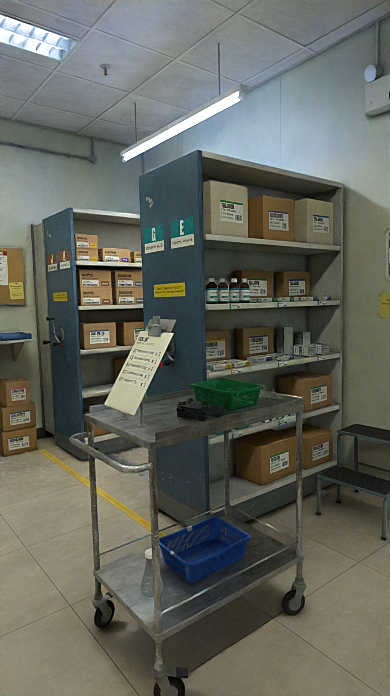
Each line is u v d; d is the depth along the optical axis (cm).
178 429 138.4
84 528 257.0
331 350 307.6
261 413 160.5
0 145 395.1
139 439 137.0
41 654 165.2
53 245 375.1
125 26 268.1
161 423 152.7
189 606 151.8
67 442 386.3
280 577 207.3
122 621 181.2
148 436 138.3
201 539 194.2
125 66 313.4
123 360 391.2
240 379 285.2
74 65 310.5
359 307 294.4
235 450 286.6
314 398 291.3
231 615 183.2
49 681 153.3
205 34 278.1
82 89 345.6
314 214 279.7
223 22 266.2
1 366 407.4
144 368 152.1
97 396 398.8
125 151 382.2
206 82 339.3
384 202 275.3
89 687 150.5
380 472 292.1
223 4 250.3
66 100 363.6
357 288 294.4
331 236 291.5
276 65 316.4
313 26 273.1
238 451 280.7
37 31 277.3
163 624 143.6
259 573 169.1
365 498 286.4
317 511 266.4
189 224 229.0
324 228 286.5
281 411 167.0
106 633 174.9
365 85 269.8
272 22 268.0
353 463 307.5
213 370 237.8
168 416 161.7
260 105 346.9
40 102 366.0
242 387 201.4
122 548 235.1
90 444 168.2
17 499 297.6
